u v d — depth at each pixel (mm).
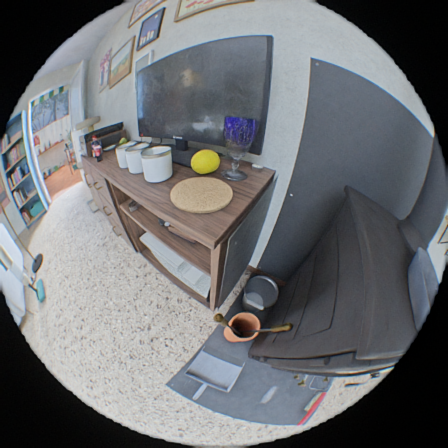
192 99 428
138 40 348
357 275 154
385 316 53
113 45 409
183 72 368
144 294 774
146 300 745
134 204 611
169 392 299
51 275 595
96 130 1398
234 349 561
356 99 208
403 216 239
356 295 129
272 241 732
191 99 430
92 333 442
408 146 128
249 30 219
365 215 207
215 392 335
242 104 361
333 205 460
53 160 2559
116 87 734
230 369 459
